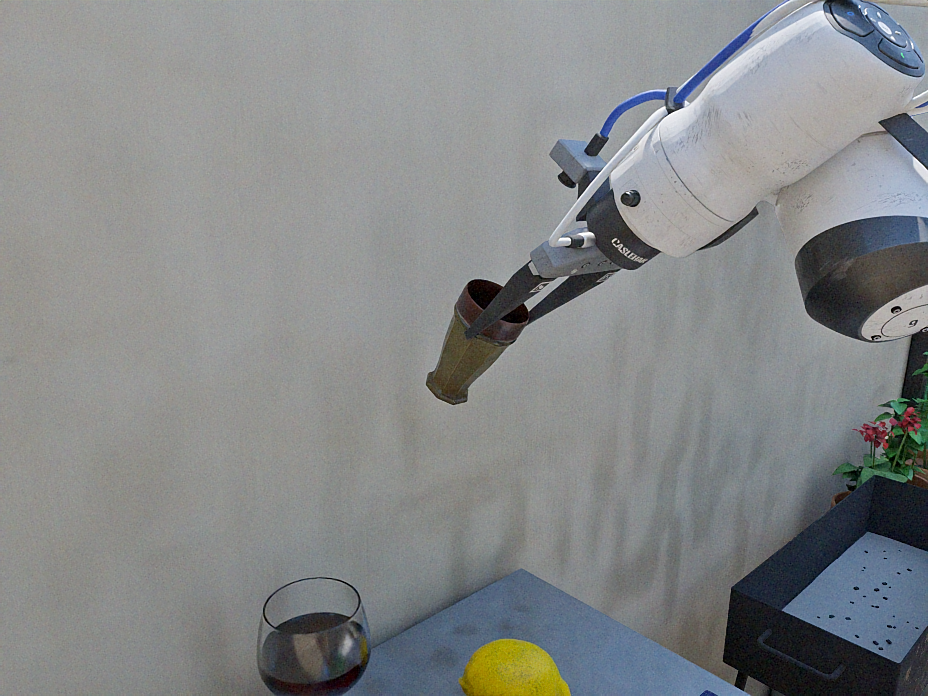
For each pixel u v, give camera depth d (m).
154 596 0.629
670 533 1.265
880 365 1.885
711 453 1.313
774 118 0.421
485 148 0.790
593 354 1.003
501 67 0.783
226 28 0.576
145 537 0.613
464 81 0.752
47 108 0.503
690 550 1.333
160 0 0.539
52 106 0.505
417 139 0.725
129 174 0.548
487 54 0.766
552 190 0.878
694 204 0.470
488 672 0.671
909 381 2.045
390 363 0.758
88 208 0.533
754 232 1.259
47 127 0.505
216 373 0.627
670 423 1.189
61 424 0.550
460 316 0.642
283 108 0.622
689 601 1.373
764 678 1.057
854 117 0.412
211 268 0.606
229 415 0.644
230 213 0.608
